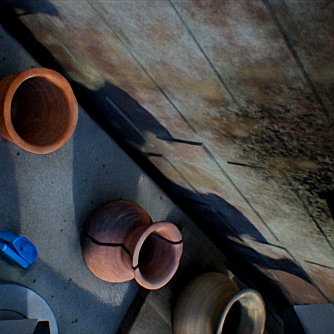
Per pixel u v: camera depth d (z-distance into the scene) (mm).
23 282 569
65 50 551
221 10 370
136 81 530
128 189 660
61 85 482
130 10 427
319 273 754
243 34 380
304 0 323
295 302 961
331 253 662
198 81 469
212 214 765
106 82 570
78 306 627
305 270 780
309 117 424
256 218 689
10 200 545
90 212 622
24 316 506
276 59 386
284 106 428
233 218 735
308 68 372
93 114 662
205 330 675
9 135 456
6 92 446
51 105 510
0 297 485
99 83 582
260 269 893
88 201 617
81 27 492
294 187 547
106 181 633
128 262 570
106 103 612
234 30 381
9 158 538
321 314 91
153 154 681
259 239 764
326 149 452
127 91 560
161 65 477
